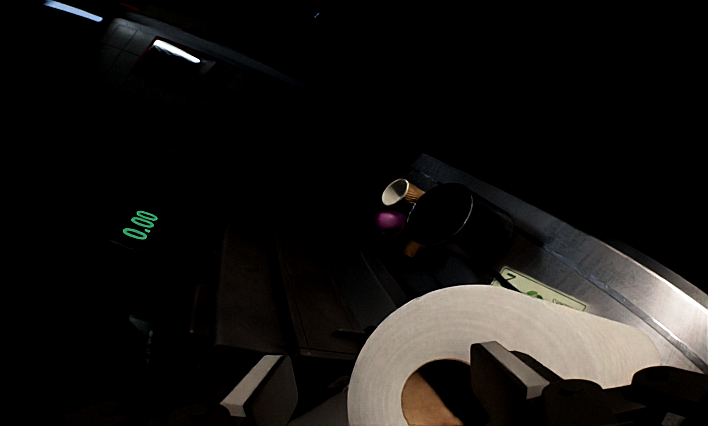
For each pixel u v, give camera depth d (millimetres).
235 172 1358
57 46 807
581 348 82
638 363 114
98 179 1212
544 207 1275
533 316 103
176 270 1608
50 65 847
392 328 154
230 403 55
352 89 1337
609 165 1093
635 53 1086
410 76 3159
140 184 1307
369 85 4090
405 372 133
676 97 873
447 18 3297
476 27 2575
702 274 640
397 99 3094
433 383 137
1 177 1012
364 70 4769
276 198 1476
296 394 88
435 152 1624
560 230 340
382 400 132
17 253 1239
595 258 290
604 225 1021
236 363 326
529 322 103
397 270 537
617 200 1013
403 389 127
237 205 1424
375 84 3915
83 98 1005
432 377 136
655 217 861
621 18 1182
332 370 359
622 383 85
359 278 502
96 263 1441
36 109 934
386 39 4930
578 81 1373
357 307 468
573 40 1488
